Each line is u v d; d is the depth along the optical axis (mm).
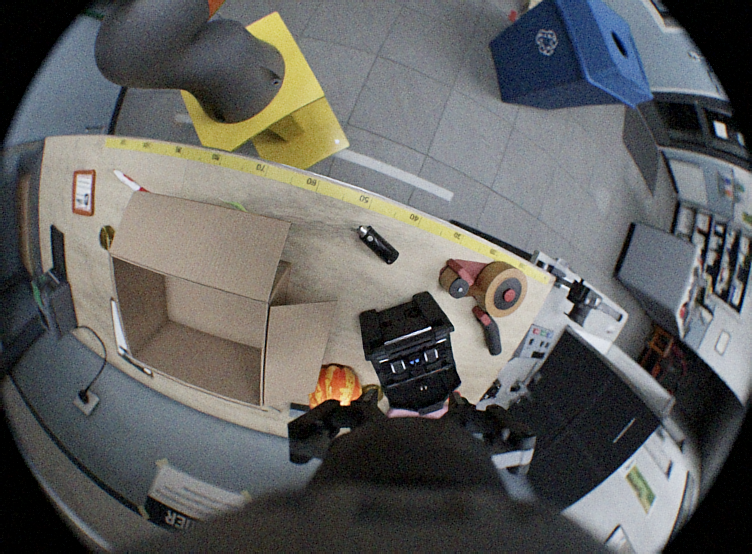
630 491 430
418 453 53
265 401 355
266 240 297
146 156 304
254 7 681
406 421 76
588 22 269
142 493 226
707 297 781
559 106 946
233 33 222
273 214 397
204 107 368
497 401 898
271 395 358
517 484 644
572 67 496
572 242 1510
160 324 402
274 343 318
